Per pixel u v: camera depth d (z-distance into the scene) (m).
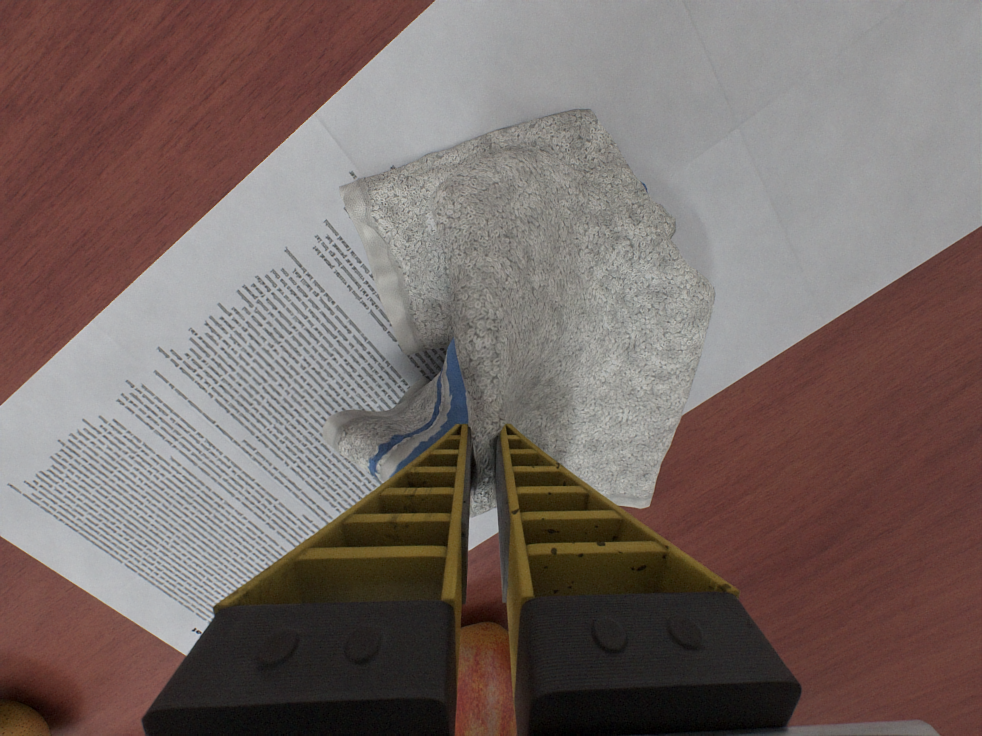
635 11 0.164
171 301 0.193
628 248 0.164
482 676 0.226
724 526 0.259
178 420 0.214
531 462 0.098
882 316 0.215
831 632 0.298
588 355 0.182
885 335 0.219
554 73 0.170
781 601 0.285
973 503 0.263
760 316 0.211
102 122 0.167
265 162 0.175
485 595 0.268
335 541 0.068
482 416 0.106
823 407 0.232
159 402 0.210
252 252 0.187
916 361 0.225
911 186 0.193
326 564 0.061
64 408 0.208
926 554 0.276
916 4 0.168
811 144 0.184
